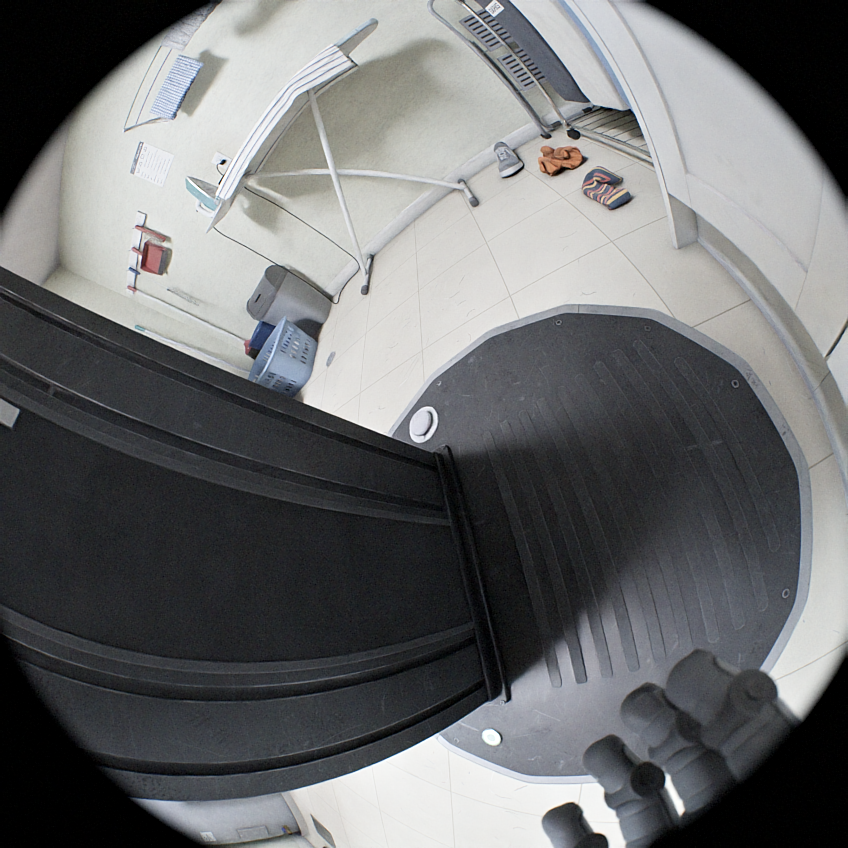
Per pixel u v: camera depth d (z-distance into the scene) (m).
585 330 0.251
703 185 0.171
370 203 1.211
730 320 0.289
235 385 0.168
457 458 0.315
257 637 0.102
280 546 0.142
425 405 0.378
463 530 0.271
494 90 0.651
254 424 0.168
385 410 0.877
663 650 0.117
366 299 1.305
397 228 1.359
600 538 0.188
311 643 0.120
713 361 0.154
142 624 0.061
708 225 0.270
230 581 0.109
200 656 0.074
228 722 0.060
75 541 0.051
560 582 0.196
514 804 0.200
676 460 0.164
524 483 0.251
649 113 0.147
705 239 0.309
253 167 0.796
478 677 0.183
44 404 0.052
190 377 0.143
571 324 0.264
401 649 0.155
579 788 0.165
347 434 0.231
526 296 0.635
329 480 0.195
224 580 0.107
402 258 1.203
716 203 0.171
